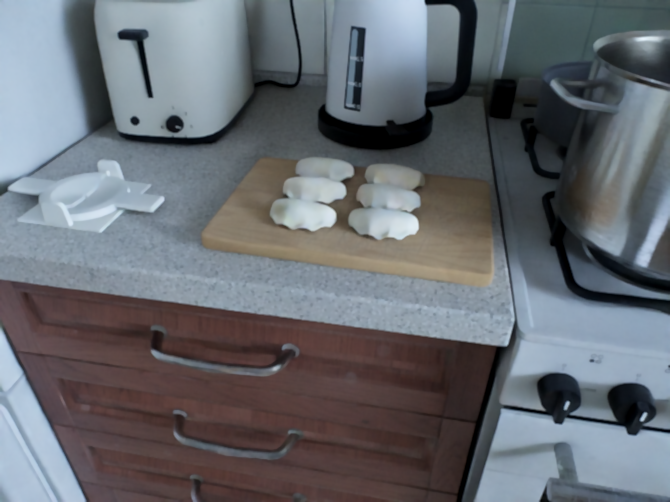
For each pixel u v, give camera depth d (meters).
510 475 0.585
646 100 0.425
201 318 0.598
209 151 0.743
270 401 0.650
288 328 0.582
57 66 0.721
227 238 0.533
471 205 0.593
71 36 0.742
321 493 0.756
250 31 0.968
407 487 0.702
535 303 0.512
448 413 0.602
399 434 0.652
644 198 0.452
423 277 0.503
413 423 0.624
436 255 0.512
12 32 0.638
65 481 0.844
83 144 0.759
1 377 0.683
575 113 0.688
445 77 0.952
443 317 0.476
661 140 0.425
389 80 0.713
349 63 0.714
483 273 0.489
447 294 0.488
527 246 0.593
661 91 0.413
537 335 0.470
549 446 0.545
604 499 0.488
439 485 0.685
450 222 0.562
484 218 0.570
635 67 0.571
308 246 0.523
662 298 0.520
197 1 0.674
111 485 0.851
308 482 0.739
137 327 0.617
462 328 0.480
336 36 0.722
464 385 0.571
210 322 0.597
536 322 0.490
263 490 0.775
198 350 0.627
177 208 0.612
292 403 0.644
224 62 0.751
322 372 0.604
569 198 0.531
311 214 0.544
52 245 0.548
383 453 0.681
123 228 0.576
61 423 0.769
